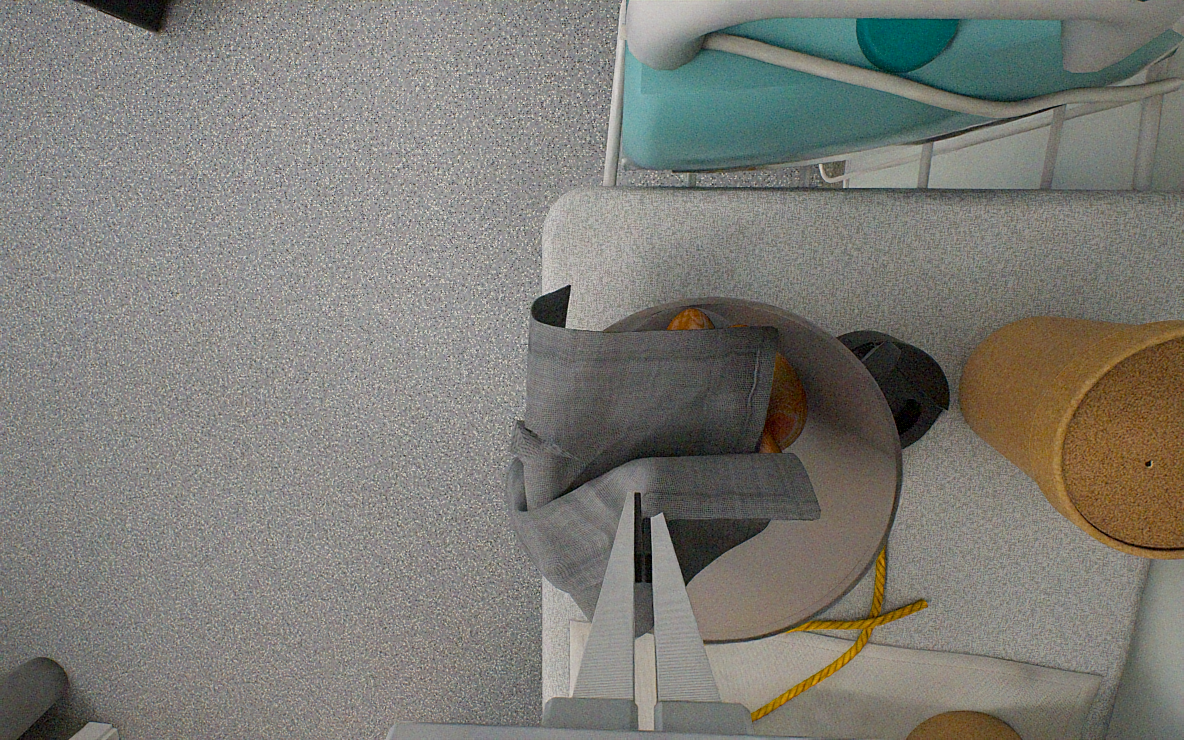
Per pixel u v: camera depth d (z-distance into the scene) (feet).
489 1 3.730
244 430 4.624
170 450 4.745
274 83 4.001
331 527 4.727
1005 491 1.164
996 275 1.078
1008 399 0.951
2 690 4.954
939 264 1.086
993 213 1.056
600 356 0.634
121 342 4.580
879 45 0.836
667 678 0.406
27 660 5.428
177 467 4.773
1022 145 1.791
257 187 4.177
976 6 0.672
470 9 3.753
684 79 0.897
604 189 1.139
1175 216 1.024
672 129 0.943
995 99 0.925
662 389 0.681
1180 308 1.055
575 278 1.170
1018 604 1.212
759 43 0.849
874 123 0.945
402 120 3.956
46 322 4.619
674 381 0.682
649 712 1.371
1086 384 0.785
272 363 4.467
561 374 0.639
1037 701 1.249
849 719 1.313
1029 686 1.244
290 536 4.792
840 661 1.266
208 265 4.352
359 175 4.072
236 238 4.280
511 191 3.975
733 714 0.369
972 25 0.837
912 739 1.284
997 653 1.241
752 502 0.618
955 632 1.241
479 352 4.254
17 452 4.925
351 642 4.954
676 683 0.401
